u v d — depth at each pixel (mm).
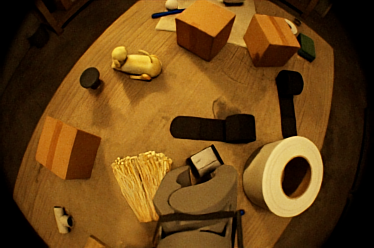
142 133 376
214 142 371
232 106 391
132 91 402
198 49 397
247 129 313
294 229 1017
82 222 317
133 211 331
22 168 344
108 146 368
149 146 369
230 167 209
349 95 1344
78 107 393
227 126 338
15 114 1295
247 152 364
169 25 454
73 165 272
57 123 274
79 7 1536
